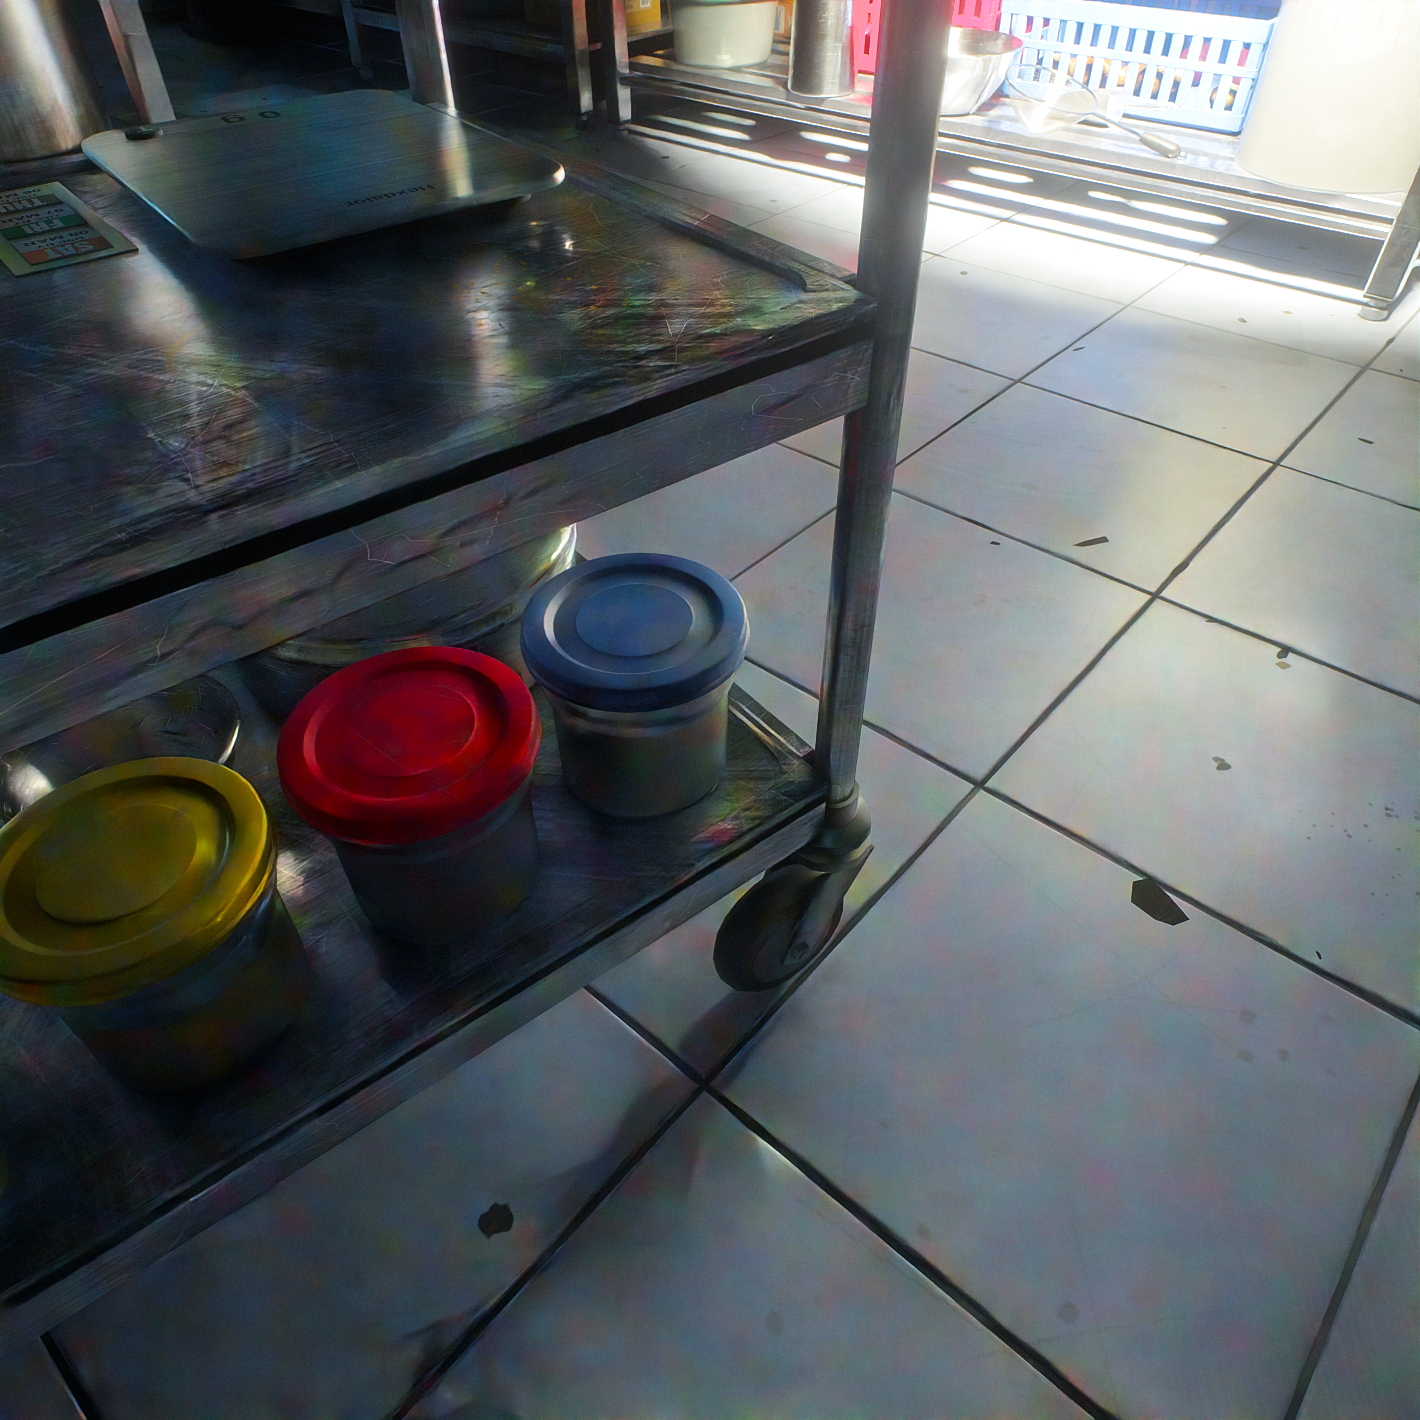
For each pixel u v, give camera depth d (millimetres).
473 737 460
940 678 912
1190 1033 656
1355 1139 604
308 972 490
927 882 746
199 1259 564
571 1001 678
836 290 394
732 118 2349
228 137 518
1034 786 815
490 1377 521
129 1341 535
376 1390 517
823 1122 616
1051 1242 565
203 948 388
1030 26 2041
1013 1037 655
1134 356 1394
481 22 2403
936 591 1007
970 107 1779
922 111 349
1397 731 855
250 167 479
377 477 299
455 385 348
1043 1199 581
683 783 547
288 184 459
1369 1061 640
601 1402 512
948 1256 560
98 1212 405
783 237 1759
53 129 1477
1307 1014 664
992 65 1701
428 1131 615
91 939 384
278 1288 552
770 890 622
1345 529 1078
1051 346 1421
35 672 268
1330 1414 505
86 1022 412
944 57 342
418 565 324
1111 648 939
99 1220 403
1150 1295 544
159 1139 431
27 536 282
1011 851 766
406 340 376
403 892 471
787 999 679
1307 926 714
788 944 640
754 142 2204
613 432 343
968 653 936
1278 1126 611
